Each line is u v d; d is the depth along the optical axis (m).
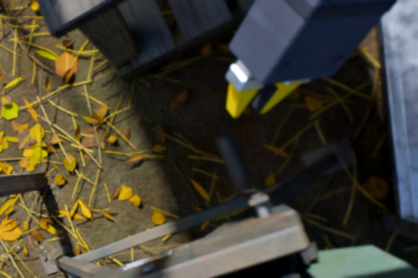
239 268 0.563
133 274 0.647
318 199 1.232
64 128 1.483
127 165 1.422
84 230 1.490
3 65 1.538
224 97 1.301
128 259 1.447
